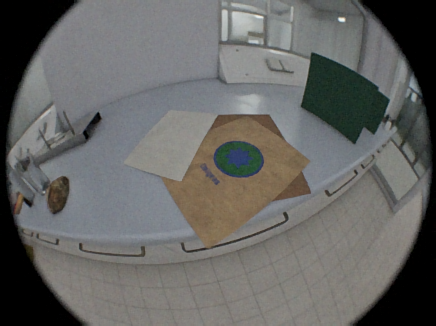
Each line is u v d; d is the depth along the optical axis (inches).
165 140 12.52
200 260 33.12
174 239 7.25
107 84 19.25
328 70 11.25
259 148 11.63
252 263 32.09
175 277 28.70
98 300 14.51
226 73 23.03
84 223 6.43
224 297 24.80
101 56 14.35
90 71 15.16
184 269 30.82
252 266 31.42
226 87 21.87
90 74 15.61
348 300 12.18
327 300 16.51
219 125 13.91
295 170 9.97
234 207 8.24
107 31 11.09
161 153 11.34
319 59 11.37
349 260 24.22
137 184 9.33
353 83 9.17
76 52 10.11
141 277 26.75
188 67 23.41
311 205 20.01
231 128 13.48
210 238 7.07
